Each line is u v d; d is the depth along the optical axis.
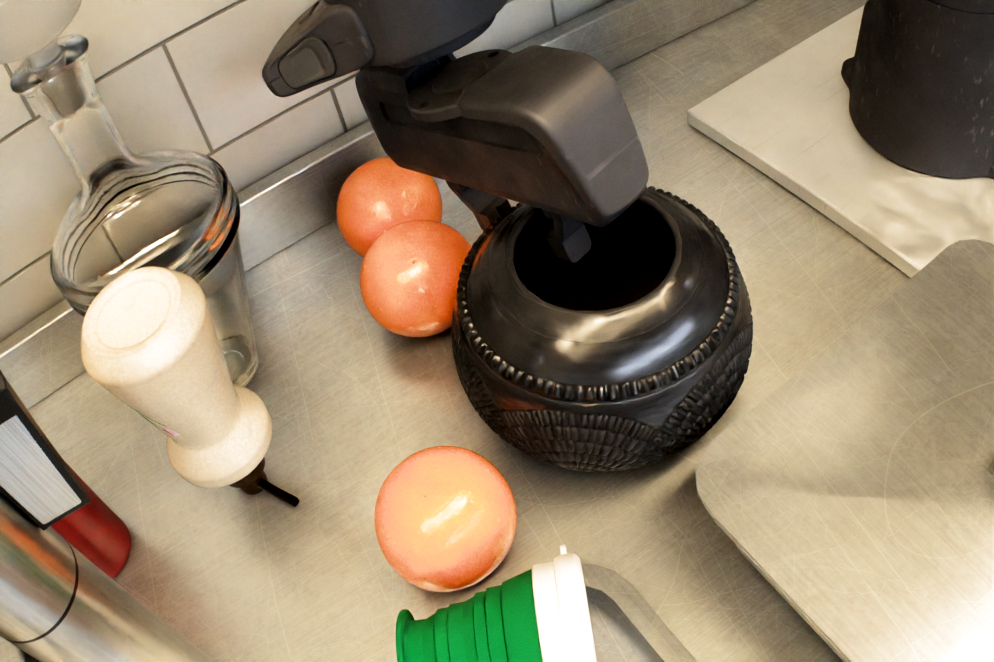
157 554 0.530
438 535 0.437
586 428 0.448
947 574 0.373
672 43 0.773
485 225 0.542
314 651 0.476
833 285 0.576
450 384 0.578
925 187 0.598
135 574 0.523
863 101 0.632
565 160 0.393
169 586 0.515
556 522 0.505
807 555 0.397
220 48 0.563
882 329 0.468
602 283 0.581
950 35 0.522
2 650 0.510
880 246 0.578
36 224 0.560
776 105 0.676
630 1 0.720
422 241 0.558
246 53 0.578
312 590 0.501
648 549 0.485
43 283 0.591
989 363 0.438
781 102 0.678
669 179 0.662
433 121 0.445
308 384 0.596
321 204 0.676
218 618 0.497
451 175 0.504
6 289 0.574
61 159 0.542
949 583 0.370
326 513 0.532
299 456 0.561
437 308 0.561
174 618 0.500
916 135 0.593
